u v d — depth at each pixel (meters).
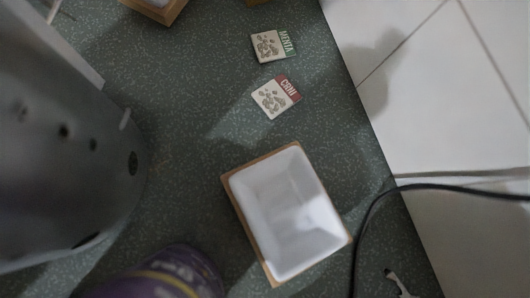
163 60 0.312
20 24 0.129
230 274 0.264
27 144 0.116
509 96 0.168
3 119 0.102
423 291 0.280
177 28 0.325
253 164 0.255
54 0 0.316
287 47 0.328
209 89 0.310
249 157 0.295
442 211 0.248
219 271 0.263
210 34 0.328
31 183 0.123
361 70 0.307
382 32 0.258
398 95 0.261
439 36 0.202
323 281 0.271
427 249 0.284
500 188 0.190
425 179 0.258
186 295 0.140
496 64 0.170
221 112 0.304
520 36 0.154
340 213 0.290
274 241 0.252
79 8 0.317
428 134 0.239
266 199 0.262
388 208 0.298
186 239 0.267
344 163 0.305
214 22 0.332
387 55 0.260
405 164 0.279
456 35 0.190
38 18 0.184
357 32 0.295
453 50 0.195
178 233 0.268
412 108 0.248
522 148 0.169
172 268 0.166
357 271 0.272
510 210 0.187
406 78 0.245
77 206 0.168
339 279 0.274
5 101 0.103
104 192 0.194
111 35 0.313
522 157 0.171
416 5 0.214
